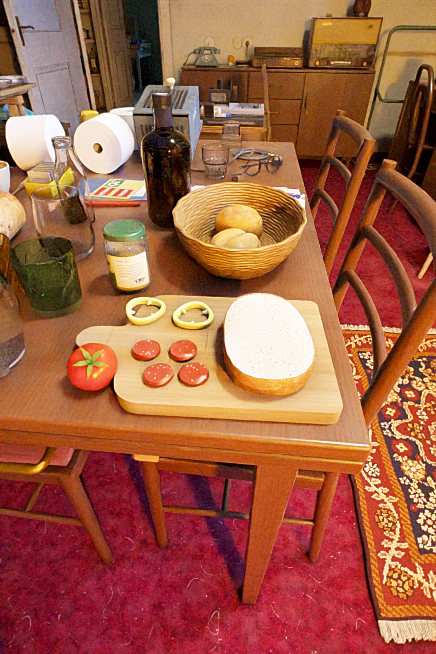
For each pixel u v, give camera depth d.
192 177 0.968
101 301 0.531
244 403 0.367
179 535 0.998
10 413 0.377
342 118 1.025
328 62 3.013
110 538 0.990
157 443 0.381
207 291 0.553
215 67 3.073
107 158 0.958
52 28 3.131
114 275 0.527
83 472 1.136
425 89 2.345
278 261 0.547
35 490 0.880
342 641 0.828
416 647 0.821
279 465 0.381
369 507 1.050
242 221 0.635
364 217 0.717
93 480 1.116
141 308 0.488
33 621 0.852
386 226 2.559
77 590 0.899
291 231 0.632
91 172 0.994
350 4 3.060
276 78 3.037
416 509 1.051
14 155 0.924
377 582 0.907
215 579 0.919
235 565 0.943
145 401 0.368
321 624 0.852
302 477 0.665
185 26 3.252
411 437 1.233
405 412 1.313
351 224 2.580
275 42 3.263
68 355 0.444
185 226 0.637
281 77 3.029
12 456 0.658
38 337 0.469
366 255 2.231
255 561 0.694
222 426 0.367
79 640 0.826
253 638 0.831
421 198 0.546
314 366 0.408
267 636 0.834
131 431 0.367
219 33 3.260
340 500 1.075
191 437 0.364
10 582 0.911
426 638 0.825
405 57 3.244
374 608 0.870
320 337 0.446
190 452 0.381
